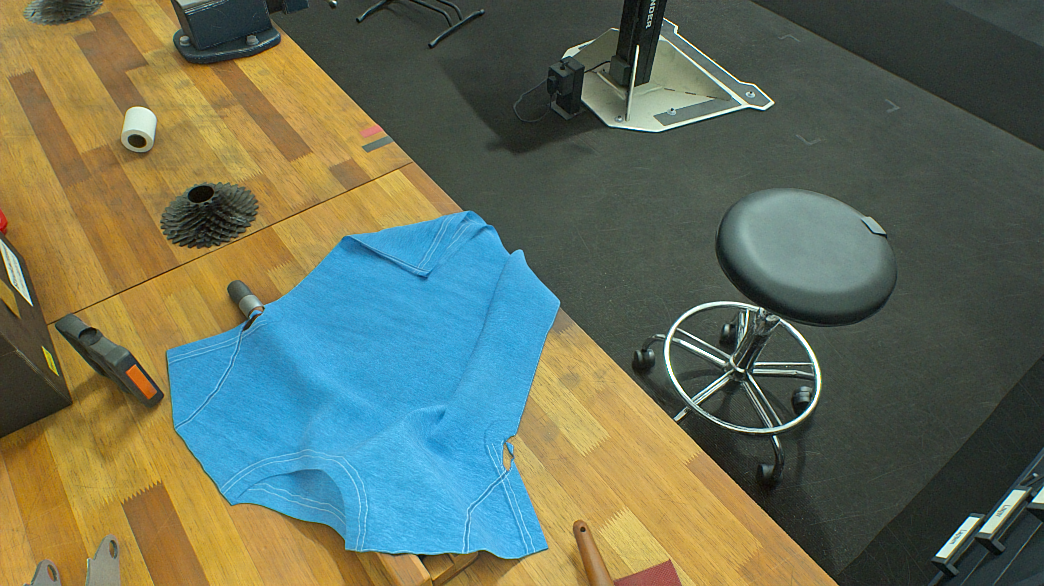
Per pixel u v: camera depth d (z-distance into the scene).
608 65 2.591
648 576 0.630
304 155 1.017
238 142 1.031
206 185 0.910
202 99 1.097
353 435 0.704
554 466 0.710
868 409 1.722
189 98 1.098
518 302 0.829
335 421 0.713
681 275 1.993
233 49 1.165
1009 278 2.028
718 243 1.248
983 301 1.966
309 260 0.883
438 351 0.794
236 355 0.781
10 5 1.264
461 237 0.910
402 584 0.578
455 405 0.730
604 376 0.783
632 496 0.691
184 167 0.991
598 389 0.772
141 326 0.807
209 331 0.805
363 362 0.782
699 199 2.208
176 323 0.811
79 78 1.123
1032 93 2.667
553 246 2.051
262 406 0.741
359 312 0.828
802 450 1.642
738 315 1.722
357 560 0.642
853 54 2.815
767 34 2.890
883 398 1.744
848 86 2.657
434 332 0.812
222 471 0.692
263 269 0.870
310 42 2.733
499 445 0.720
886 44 2.869
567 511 0.679
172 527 0.656
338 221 0.930
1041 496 0.996
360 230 0.920
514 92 2.557
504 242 2.055
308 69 1.162
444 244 0.901
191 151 1.014
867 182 2.290
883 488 1.586
